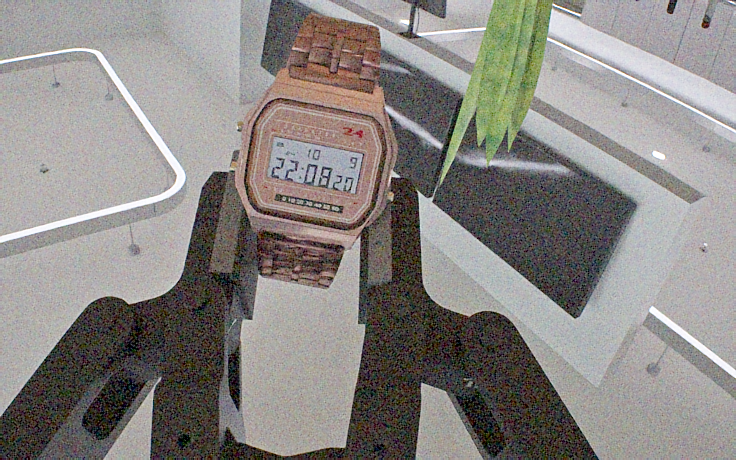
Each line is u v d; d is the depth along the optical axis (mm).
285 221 126
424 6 3034
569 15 5227
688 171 4530
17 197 3205
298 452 2137
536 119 2482
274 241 130
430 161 2964
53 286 2667
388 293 119
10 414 99
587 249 2299
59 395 102
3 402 2098
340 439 2208
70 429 102
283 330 2645
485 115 1034
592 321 2494
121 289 2719
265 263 133
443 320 121
